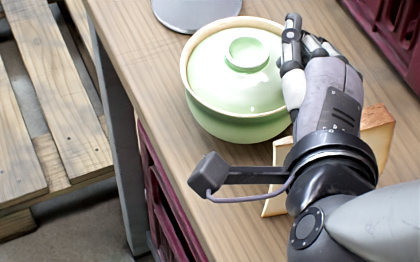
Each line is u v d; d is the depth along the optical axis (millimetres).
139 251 1511
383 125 600
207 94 666
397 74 775
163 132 730
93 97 1777
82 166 1490
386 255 402
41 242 1551
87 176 1488
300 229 457
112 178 1644
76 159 1500
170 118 740
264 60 661
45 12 1740
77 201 1610
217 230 667
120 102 1129
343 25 816
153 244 1358
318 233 443
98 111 1753
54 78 1623
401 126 736
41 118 1740
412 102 754
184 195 689
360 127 595
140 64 781
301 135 534
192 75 680
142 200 1368
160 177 1091
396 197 408
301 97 548
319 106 539
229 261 649
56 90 1604
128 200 1347
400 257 396
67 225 1575
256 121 657
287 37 582
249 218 674
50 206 1602
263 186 694
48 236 1560
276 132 687
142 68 778
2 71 1634
